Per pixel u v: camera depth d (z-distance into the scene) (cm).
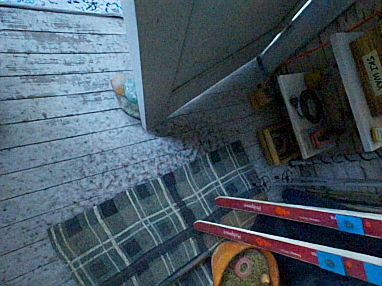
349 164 86.6
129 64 82.4
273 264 72.9
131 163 77.6
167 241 78.8
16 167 63.6
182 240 81.3
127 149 77.6
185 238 82.0
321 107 87.1
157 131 83.6
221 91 100.0
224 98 100.2
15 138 64.4
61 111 70.2
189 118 90.6
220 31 45.6
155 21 25.0
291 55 96.3
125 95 67.0
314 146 77.6
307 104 82.6
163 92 51.6
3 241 60.5
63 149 69.0
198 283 81.5
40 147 66.5
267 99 98.3
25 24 69.8
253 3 45.0
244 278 69.8
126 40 83.2
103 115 75.6
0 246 60.1
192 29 35.8
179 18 28.0
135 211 75.3
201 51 48.3
